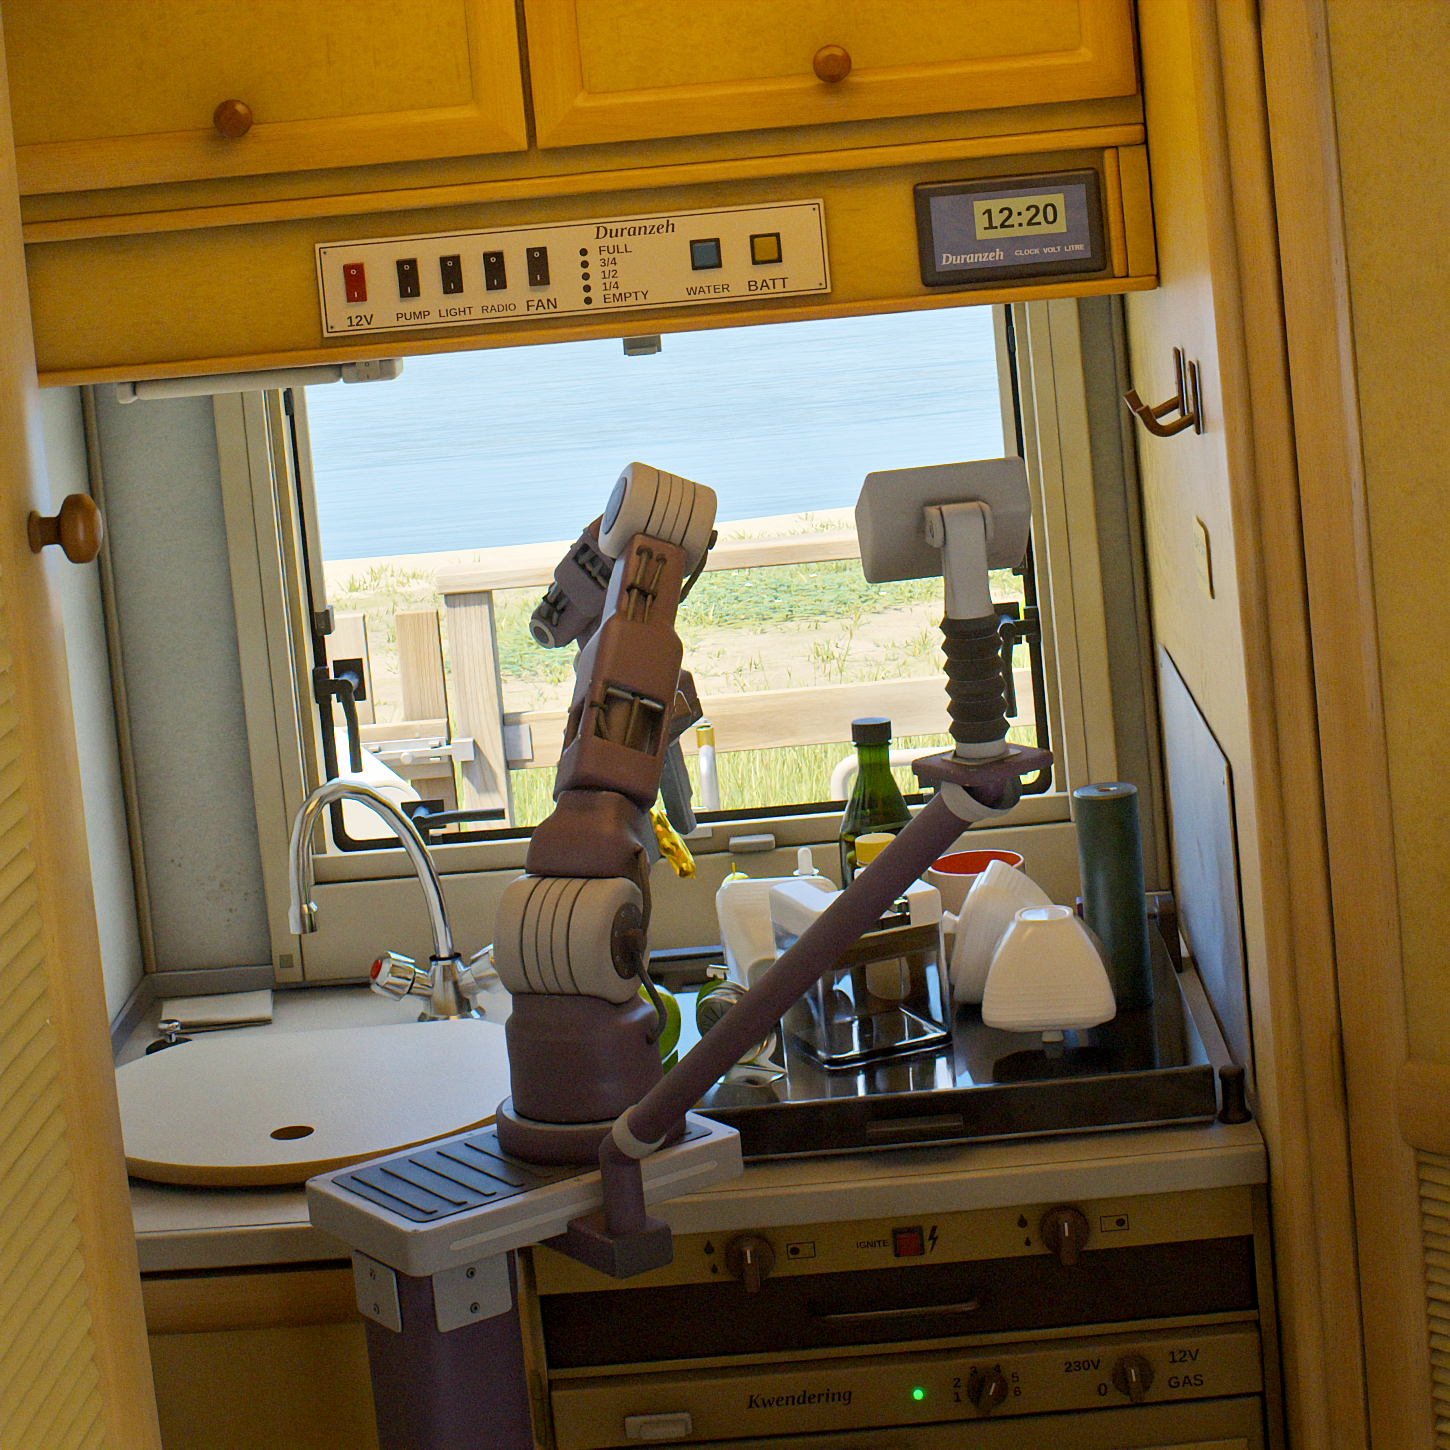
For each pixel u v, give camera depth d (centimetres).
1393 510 214.3
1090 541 298.4
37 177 263.3
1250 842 234.4
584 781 229.9
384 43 263.6
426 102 263.7
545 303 265.8
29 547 132.9
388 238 265.7
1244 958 245.0
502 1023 286.5
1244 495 221.7
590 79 263.5
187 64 263.8
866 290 266.0
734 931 267.6
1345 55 214.0
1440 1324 216.9
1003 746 187.6
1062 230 264.4
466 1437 215.0
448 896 300.0
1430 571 212.4
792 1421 239.8
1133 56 262.5
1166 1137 242.8
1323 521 217.7
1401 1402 218.7
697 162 264.7
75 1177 131.4
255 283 266.4
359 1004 295.7
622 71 263.5
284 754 299.7
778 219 265.4
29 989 128.3
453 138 262.9
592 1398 239.9
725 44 263.4
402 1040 276.0
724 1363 241.7
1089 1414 239.9
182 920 303.2
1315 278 216.5
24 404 134.2
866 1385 239.7
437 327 266.0
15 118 264.0
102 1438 130.9
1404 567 214.0
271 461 301.2
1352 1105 220.0
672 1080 208.1
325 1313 239.7
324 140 263.0
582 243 265.6
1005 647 302.6
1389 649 215.5
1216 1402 239.8
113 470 302.0
